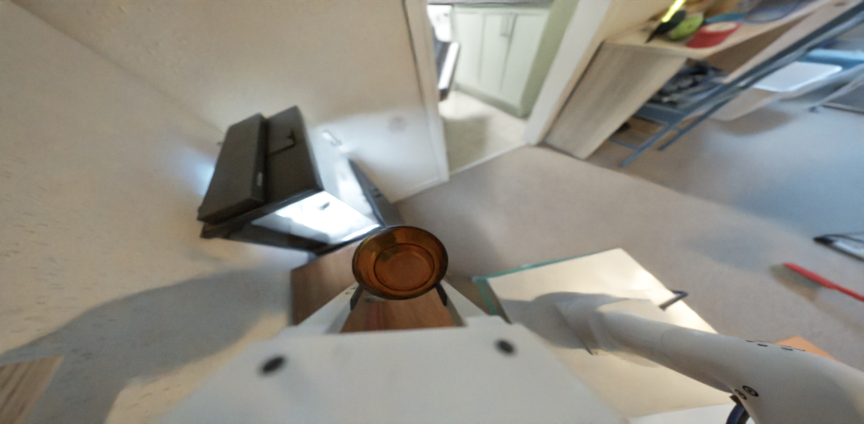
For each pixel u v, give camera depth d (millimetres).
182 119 556
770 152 1080
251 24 491
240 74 568
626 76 902
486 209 1343
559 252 1072
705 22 715
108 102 406
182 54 495
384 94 771
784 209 924
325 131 803
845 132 1040
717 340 183
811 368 137
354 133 885
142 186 366
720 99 871
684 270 894
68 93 354
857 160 958
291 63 586
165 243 343
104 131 367
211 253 401
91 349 222
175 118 536
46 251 235
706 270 875
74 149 314
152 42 462
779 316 747
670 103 930
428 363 52
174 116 537
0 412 83
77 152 315
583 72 1044
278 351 55
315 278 508
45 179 269
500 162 1551
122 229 306
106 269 267
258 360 52
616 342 289
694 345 192
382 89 751
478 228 1278
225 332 341
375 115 840
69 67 382
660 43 775
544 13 1088
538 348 59
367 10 541
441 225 1364
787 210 920
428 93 823
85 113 358
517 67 1440
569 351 353
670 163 1191
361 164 1081
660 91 944
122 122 406
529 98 1608
